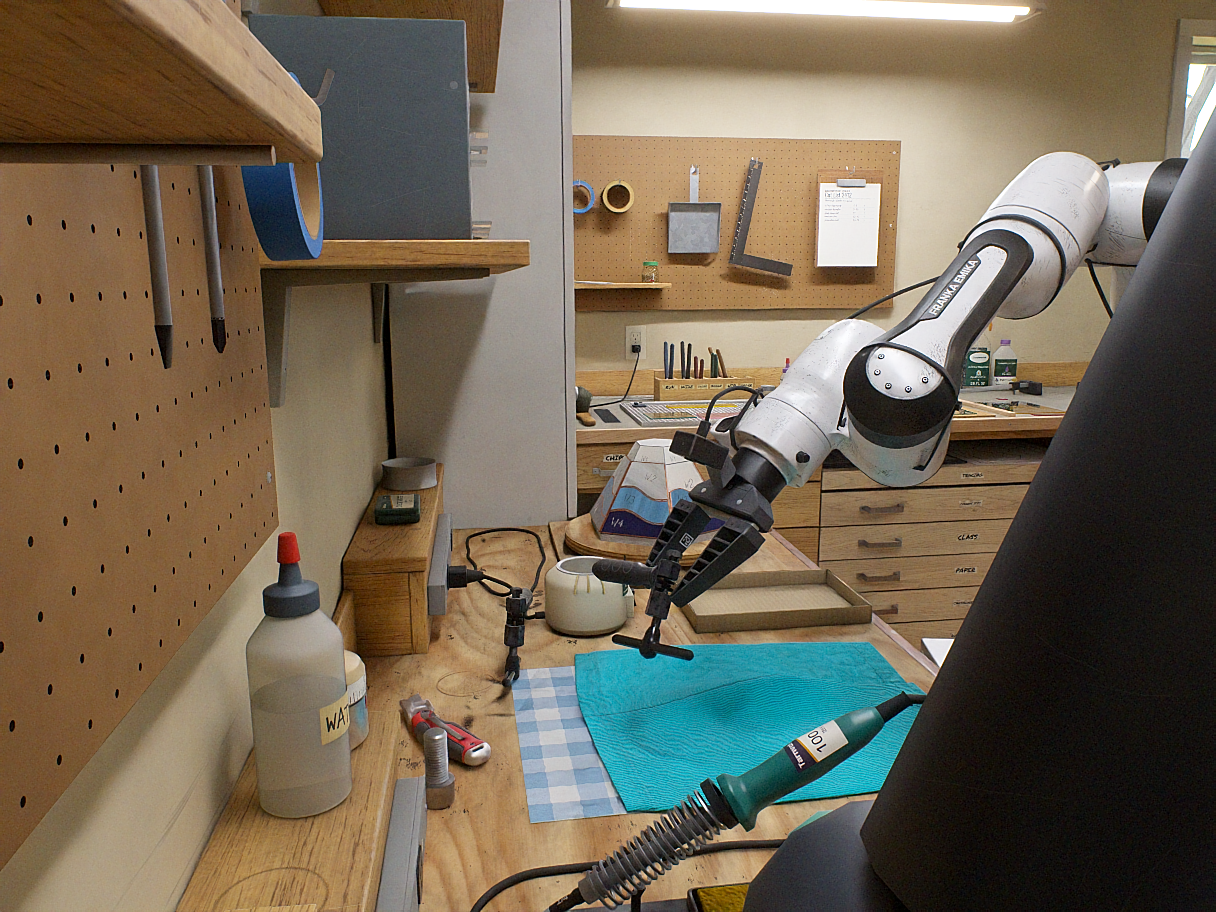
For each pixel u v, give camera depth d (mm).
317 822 556
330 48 661
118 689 355
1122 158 3223
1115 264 1020
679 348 3125
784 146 3023
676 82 2961
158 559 404
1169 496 153
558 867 699
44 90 147
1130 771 151
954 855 164
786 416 898
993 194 3181
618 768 843
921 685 1023
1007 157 3163
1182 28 3152
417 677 1051
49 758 298
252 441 577
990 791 162
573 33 2888
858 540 2595
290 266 663
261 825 553
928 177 3137
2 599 272
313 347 951
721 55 2965
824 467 2642
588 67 2914
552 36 1573
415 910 577
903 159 3113
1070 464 170
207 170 415
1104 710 153
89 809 387
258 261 608
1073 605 160
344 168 678
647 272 3036
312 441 929
